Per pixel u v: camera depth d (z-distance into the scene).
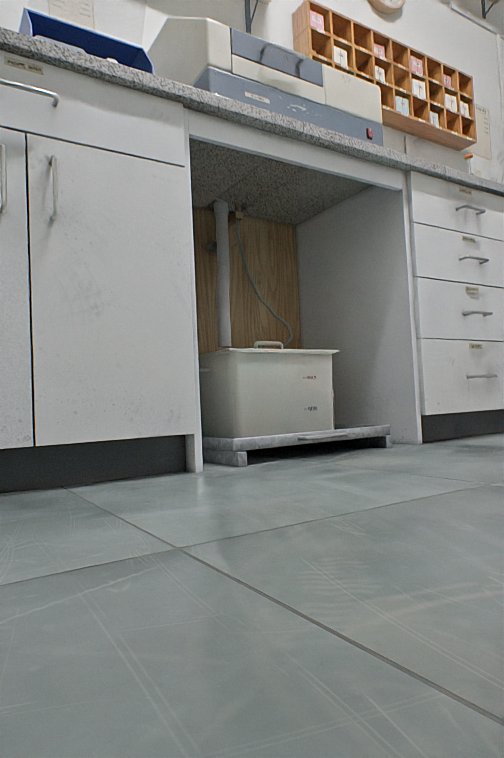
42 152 1.012
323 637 0.333
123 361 1.072
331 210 1.877
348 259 1.805
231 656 0.314
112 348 1.061
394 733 0.235
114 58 1.430
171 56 1.440
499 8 3.012
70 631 0.360
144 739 0.239
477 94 2.838
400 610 0.369
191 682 0.286
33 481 1.028
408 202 1.601
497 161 2.899
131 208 1.103
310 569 0.467
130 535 0.623
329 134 1.392
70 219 1.033
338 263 1.849
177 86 1.156
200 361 1.495
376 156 1.498
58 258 1.016
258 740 0.235
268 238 1.987
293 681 0.283
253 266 1.942
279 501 0.789
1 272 0.959
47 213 1.010
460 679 0.277
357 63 2.304
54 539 0.621
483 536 0.547
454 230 1.691
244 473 1.119
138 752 0.230
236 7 2.014
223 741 0.235
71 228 1.033
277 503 0.774
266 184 1.656
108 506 0.814
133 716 0.257
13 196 0.979
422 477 0.952
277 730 0.241
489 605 0.370
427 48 2.631
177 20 1.402
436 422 1.683
